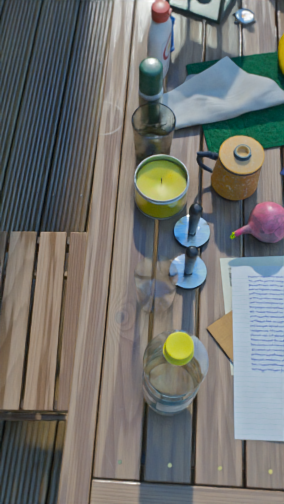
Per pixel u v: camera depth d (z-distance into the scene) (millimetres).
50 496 1516
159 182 999
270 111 1118
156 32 1034
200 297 969
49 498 1514
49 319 1250
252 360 920
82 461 864
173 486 850
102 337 941
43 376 1200
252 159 963
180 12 1226
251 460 865
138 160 1077
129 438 877
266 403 894
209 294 971
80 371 918
